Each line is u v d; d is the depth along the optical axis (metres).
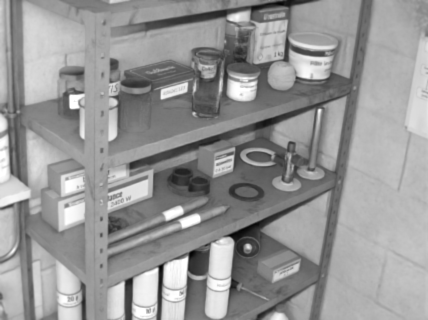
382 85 2.025
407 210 2.066
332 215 2.187
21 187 1.606
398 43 1.945
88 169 1.463
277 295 2.150
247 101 1.805
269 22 1.996
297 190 2.039
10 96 1.597
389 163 2.078
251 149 2.240
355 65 1.971
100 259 1.555
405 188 2.054
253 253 2.309
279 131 2.375
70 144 1.504
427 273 2.067
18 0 1.561
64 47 1.711
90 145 1.434
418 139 1.980
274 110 1.797
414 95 1.947
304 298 2.489
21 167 1.697
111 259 1.660
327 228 2.247
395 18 1.931
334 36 2.108
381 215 2.143
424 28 1.869
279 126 2.370
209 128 1.652
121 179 1.835
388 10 1.941
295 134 2.326
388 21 1.950
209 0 1.501
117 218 1.827
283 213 2.458
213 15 2.018
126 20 1.369
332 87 1.953
